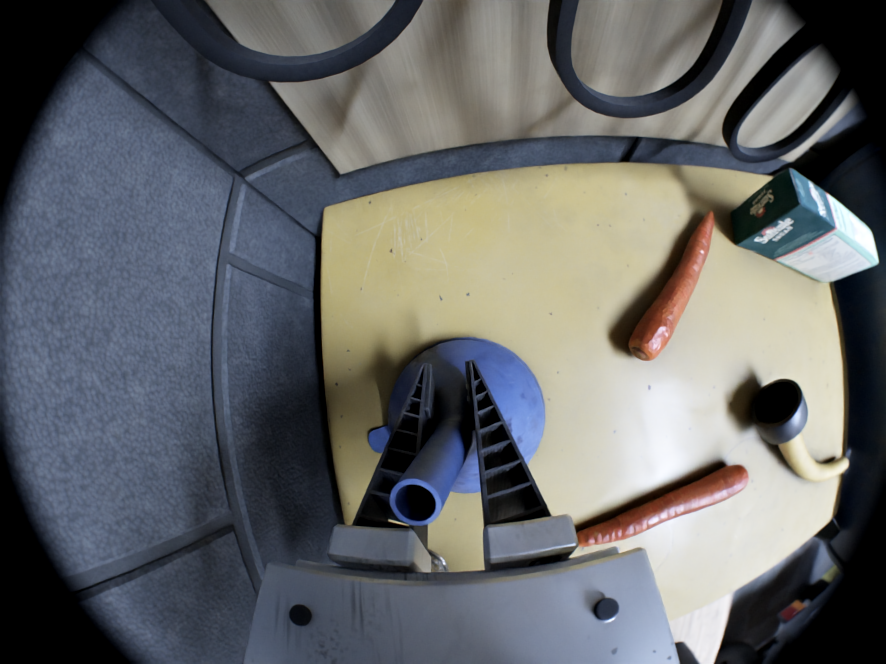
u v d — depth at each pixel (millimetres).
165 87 90
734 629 609
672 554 158
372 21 99
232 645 89
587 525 177
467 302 217
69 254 63
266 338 241
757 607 607
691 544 156
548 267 212
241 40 84
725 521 153
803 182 102
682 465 172
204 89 109
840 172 113
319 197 269
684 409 180
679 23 81
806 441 144
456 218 229
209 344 172
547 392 199
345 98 151
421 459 79
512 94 163
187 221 153
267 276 256
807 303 165
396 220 236
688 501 149
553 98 166
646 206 208
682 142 204
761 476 152
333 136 183
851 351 151
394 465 109
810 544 599
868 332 115
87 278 76
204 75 99
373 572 66
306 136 185
